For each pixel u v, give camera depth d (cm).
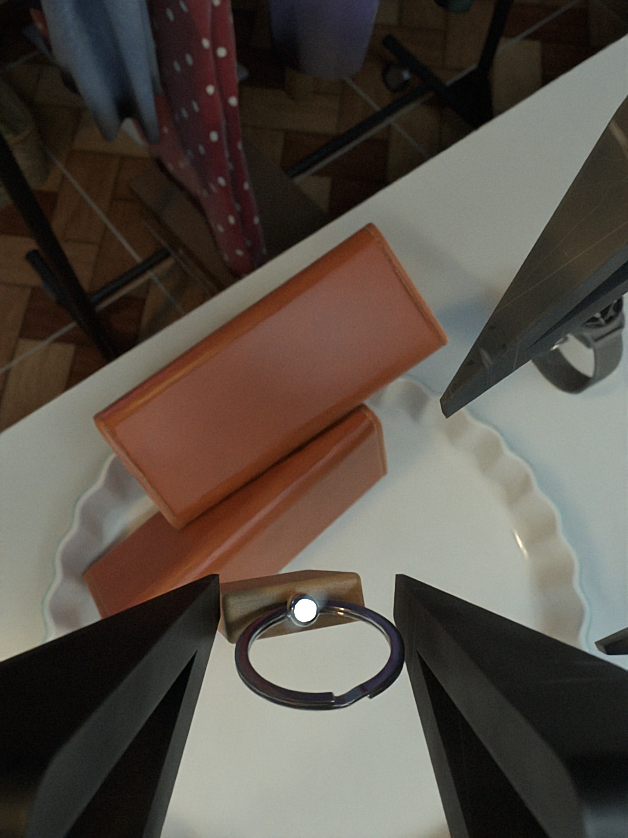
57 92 144.4
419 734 37.5
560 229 11.9
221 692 37.9
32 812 6.4
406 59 136.9
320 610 13.8
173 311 127.9
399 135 143.1
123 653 9.6
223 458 34.6
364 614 13.4
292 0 52.3
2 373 122.8
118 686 8.5
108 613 33.1
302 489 34.9
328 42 54.7
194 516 35.3
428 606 11.8
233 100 60.3
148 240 132.9
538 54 151.6
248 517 34.1
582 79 54.5
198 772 36.6
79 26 44.9
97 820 10.0
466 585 40.2
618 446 44.2
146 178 111.0
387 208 49.9
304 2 51.7
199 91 57.3
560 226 11.9
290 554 38.6
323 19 52.6
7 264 130.2
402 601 13.4
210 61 54.2
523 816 10.1
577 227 11.7
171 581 33.0
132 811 10.1
